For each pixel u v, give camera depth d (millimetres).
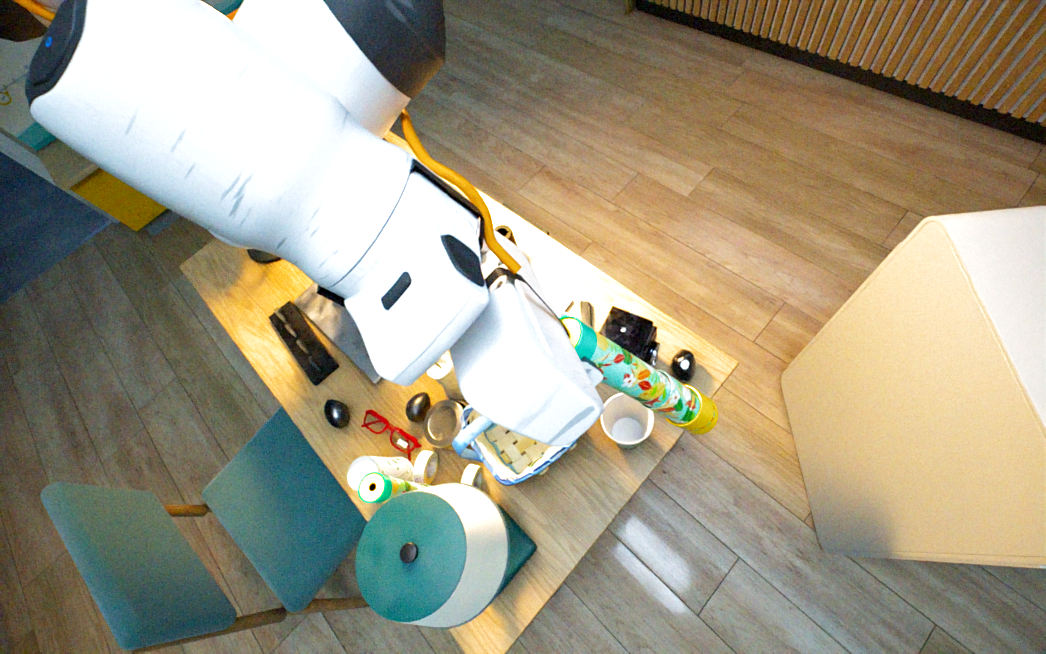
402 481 615
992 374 643
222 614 862
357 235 210
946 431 742
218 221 194
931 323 759
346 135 206
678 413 444
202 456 1753
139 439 1839
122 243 2409
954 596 1178
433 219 218
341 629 1398
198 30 169
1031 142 1725
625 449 767
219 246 1169
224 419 1810
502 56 2550
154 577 824
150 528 928
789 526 1311
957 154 1758
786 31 2000
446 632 1345
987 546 674
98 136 165
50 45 155
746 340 1578
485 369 233
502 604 698
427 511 454
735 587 1269
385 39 243
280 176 186
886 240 1651
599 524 723
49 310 2277
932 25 1638
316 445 872
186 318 2088
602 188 1995
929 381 774
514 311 239
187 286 2180
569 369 258
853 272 1619
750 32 2172
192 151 172
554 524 735
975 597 1170
